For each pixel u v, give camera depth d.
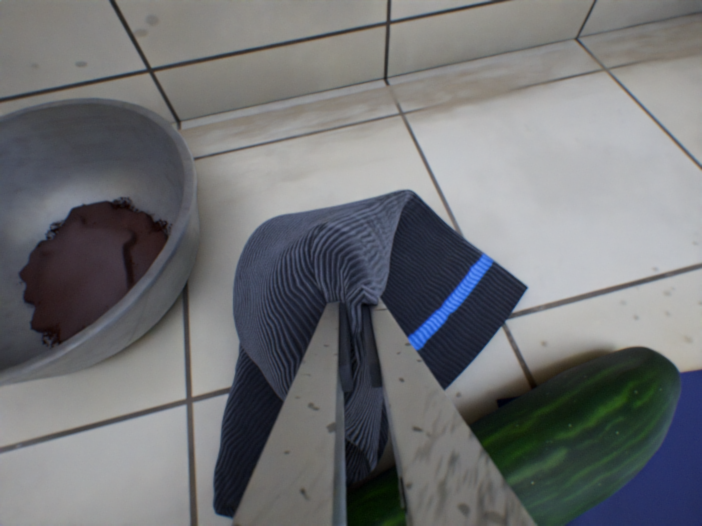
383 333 0.075
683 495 0.141
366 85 0.270
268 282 0.115
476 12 0.246
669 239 0.196
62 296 0.180
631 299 0.181
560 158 0.227
